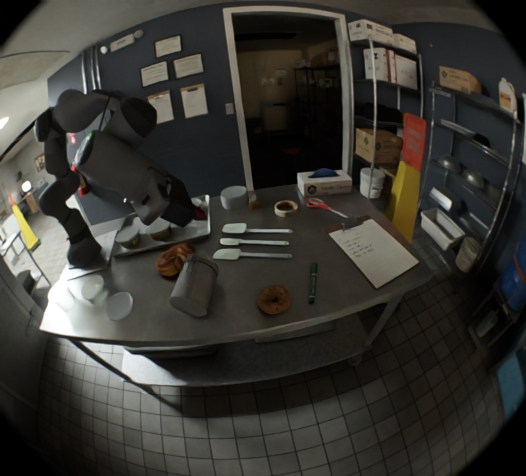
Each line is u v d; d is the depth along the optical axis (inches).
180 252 27.83
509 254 31.90
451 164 48.32
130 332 19.90
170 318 21.60
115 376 41.98
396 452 18.68
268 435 31.35
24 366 25.08
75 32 22.92
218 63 62.96
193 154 83.33
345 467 20.22
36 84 35.71
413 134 30.82
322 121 144.72
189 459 24.98
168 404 37.64
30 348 33.35
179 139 78.51
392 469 14.42
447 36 25.68
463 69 29.71
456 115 45.78
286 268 26.18
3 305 26.56
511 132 21.05
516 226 28.01
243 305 22.55
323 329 43.25
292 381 42.46
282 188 42.66
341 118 140.86
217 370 37.95
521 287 18.95
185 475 20.45
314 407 35.95
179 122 74.43
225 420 35.04
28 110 54.48
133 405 35.58
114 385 39.46
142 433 28.97
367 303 20.80
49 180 181.10
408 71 54.45
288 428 32.40
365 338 39.42
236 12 49.50
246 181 93.78
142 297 24.10
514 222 28.96
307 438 29.47
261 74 174.34
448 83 34.32
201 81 66.30
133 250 30.23
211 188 93.52
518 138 18.52
